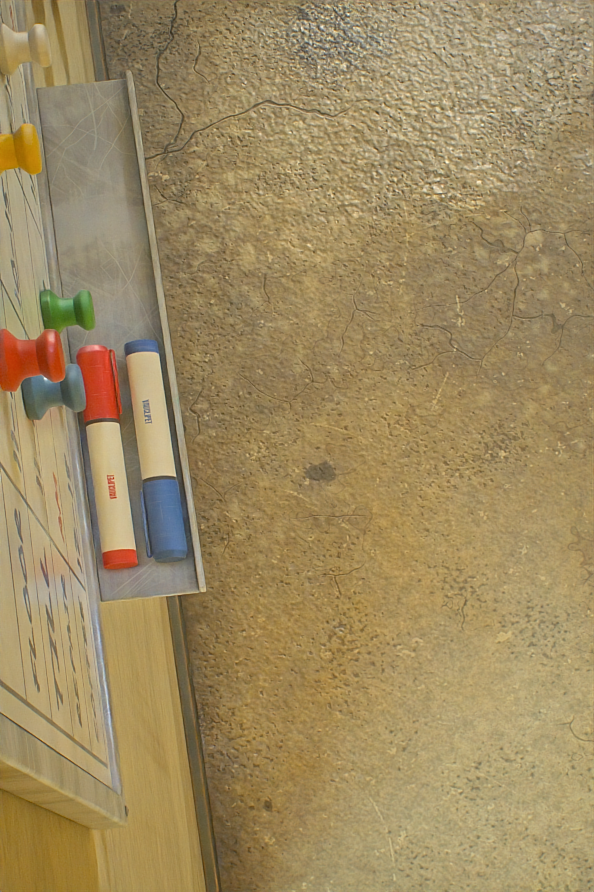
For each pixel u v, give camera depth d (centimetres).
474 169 224.9
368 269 221.4
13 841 68.4
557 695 206.7
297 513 213.0
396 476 214.1
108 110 105.2
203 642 208.9
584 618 209.2
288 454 215.0
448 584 210.4
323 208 223.7
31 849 72.6
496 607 209.6
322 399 216.9
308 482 214.0
